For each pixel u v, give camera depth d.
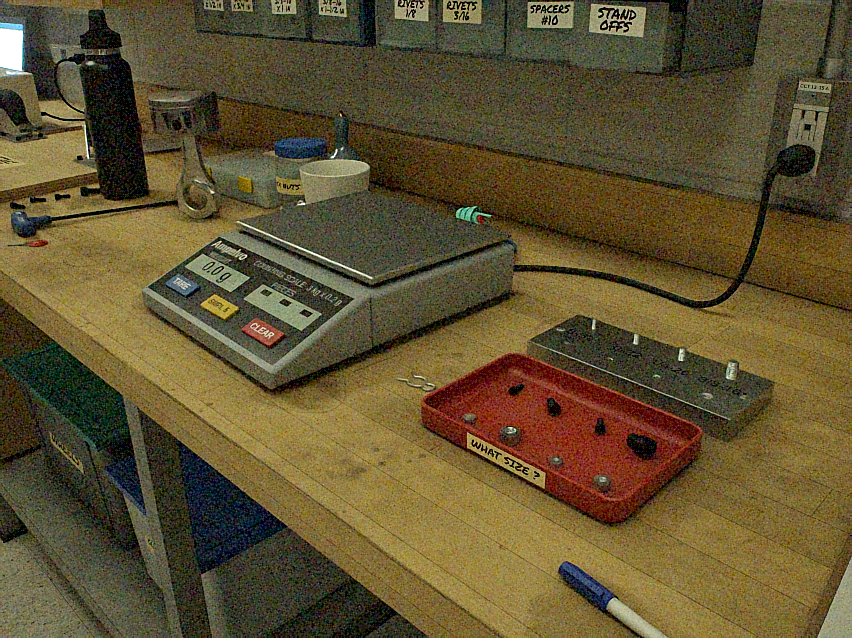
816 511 0.496
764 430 0.584
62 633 1.541
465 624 0.427
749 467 0.541
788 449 0.560
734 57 0.761
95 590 1.380
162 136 1.560
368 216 0.843
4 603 1.614
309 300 0.686
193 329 0.714
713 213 0.858
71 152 1.415
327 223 0.821
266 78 1.426
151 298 0.771
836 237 0.771
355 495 0.516
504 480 0.530
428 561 0.458
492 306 0.801
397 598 0.471
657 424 0.575
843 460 0.547
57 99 2.130
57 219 1.067
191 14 1.544
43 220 1.053
